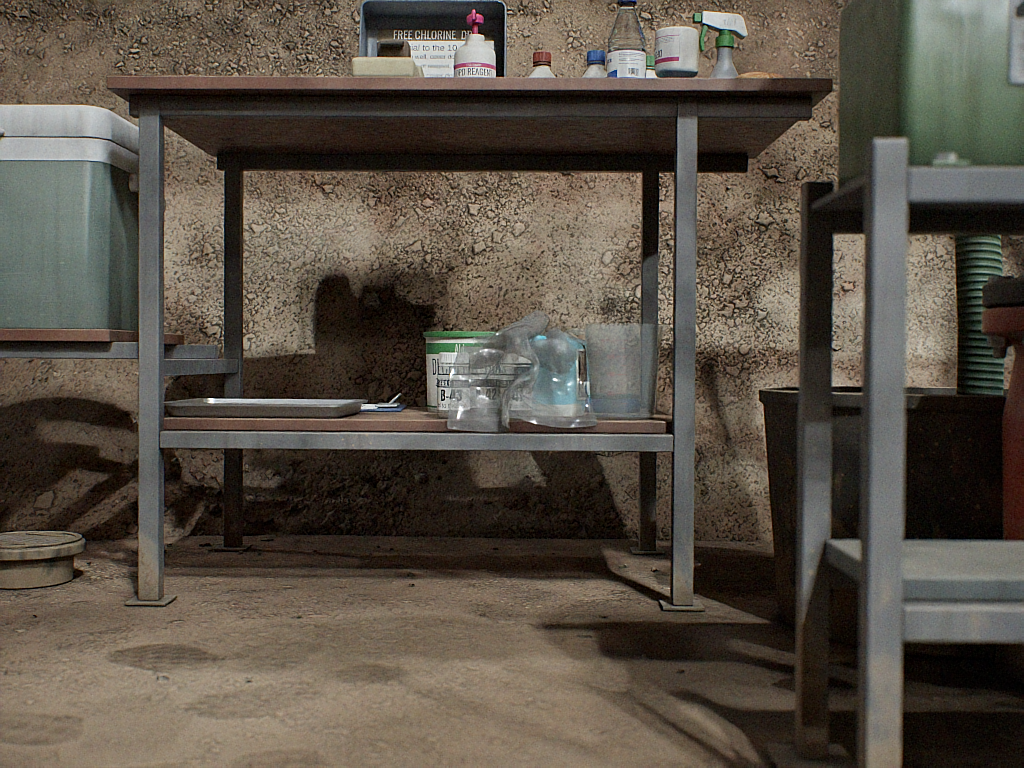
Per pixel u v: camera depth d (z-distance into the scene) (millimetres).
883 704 902
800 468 1124
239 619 1734
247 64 2978
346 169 2341
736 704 1325
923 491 1518
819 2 2974
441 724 1247
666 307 2820
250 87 1783
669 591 1969
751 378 2742
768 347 2766
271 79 1783
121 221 1968
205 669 1458
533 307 2832
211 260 2957
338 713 1283
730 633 1666
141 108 1821
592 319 2816
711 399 2725
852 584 1114
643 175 2330
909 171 894
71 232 1886
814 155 2901
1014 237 2895
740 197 2888
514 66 2982
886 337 897
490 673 1448
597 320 2814
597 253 2884
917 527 1525
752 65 2953
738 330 2781
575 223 2923
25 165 1883
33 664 1475
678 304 1815
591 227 2916
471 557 2286
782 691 1376
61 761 1125
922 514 1521
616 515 2558
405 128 2079
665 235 2887
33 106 1886
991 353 1740
